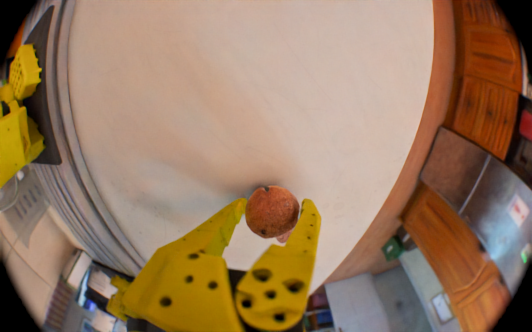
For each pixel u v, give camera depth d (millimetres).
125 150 99
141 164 106
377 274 2694
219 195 122
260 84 87
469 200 643
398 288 2243
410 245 1443
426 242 1067
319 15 67
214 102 90
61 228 167
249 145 104
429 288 1045
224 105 91
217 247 79
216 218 92
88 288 156
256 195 110
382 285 2414
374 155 113
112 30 55
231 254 164
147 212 130
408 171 1286
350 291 2204
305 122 99
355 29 70
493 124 412
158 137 97
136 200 123
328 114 97
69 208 92
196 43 72
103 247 121
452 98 873
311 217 88
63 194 85
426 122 1038
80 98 72
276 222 98
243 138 102
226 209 101
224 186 119
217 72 82
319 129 102
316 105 94
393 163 119
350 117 98
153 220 135
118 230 141
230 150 105
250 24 70
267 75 85
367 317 1656
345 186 126
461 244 638
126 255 149
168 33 66
